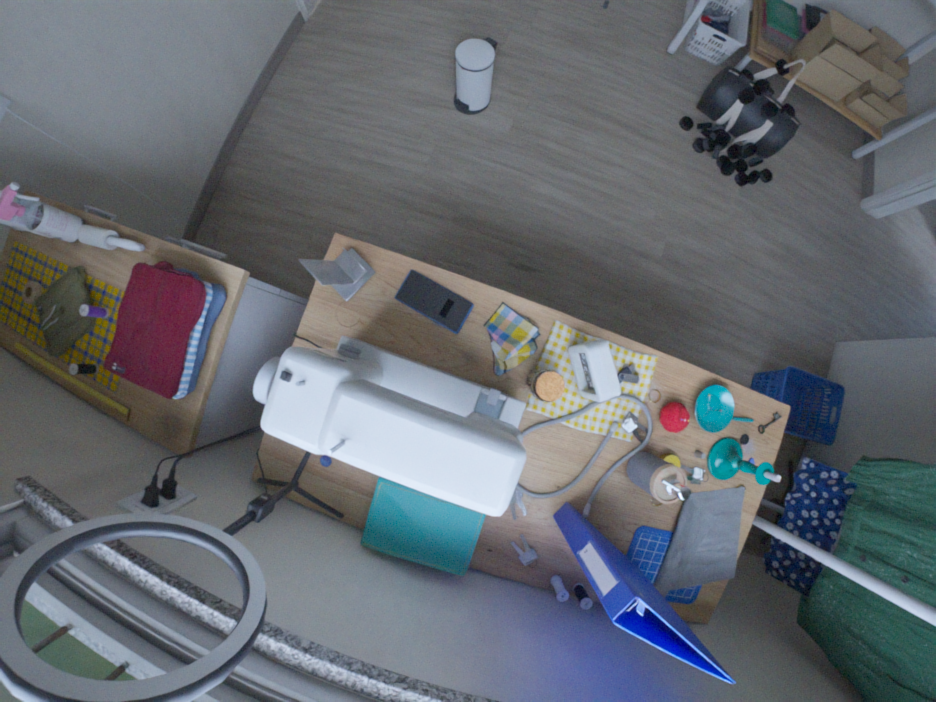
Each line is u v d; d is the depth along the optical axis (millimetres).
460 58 1223
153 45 906
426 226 1477
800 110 1509
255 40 1306
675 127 1499
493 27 1518
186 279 589
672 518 683
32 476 390
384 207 1480
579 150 1492
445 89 1503
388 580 565
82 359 655
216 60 1176
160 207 1165
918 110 1163
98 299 660
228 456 757
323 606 449
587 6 1527
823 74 1216
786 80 1517
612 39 1518
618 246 1474
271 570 477
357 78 1506
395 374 617
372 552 631
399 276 702
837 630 531
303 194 1483
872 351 1236
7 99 583
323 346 697
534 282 1468
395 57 1511
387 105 1500
